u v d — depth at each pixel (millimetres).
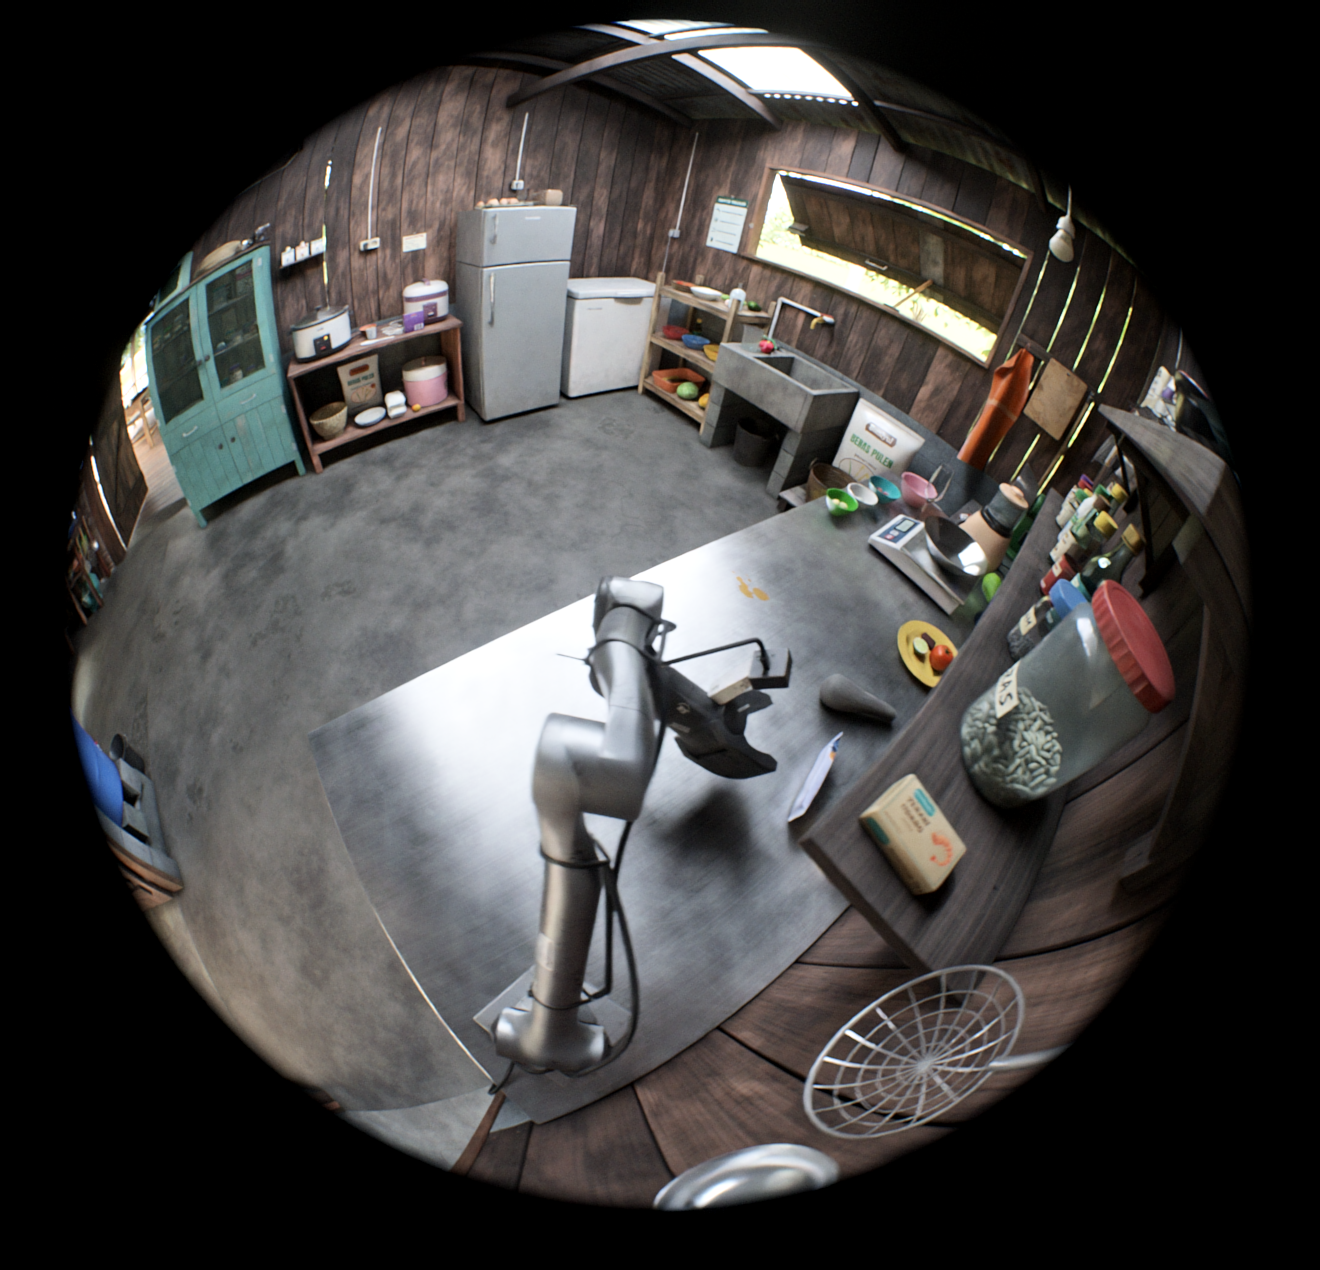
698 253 2523
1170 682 148
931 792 278
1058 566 427
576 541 2066
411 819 530
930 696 336
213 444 1487
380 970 846
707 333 2877
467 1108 590
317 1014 646
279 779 1123
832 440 2440
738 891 546
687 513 2322
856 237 1907
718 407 2567
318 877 969
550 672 724
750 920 520
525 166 1733
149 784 812
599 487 2352
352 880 1005
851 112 991
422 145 1207
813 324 2019
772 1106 186
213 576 1552
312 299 1611
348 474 2173
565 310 2502
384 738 595
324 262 1507
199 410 1280
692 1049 381
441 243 1902
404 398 2291
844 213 1768
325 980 749
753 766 535
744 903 536
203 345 1049
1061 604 315
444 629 1655
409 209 1566
